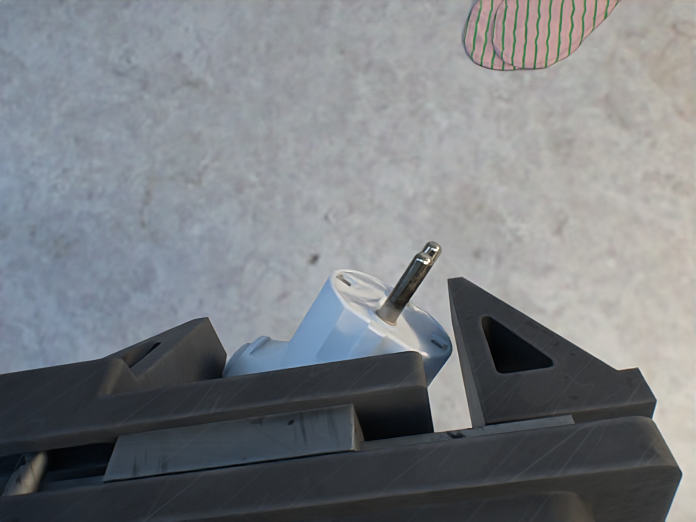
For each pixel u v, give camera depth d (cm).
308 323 13.3
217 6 44.9
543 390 10.5
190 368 12.9
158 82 44.6
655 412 36.5
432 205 40.4
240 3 44.7
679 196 38.3
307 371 8.8
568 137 39.8
